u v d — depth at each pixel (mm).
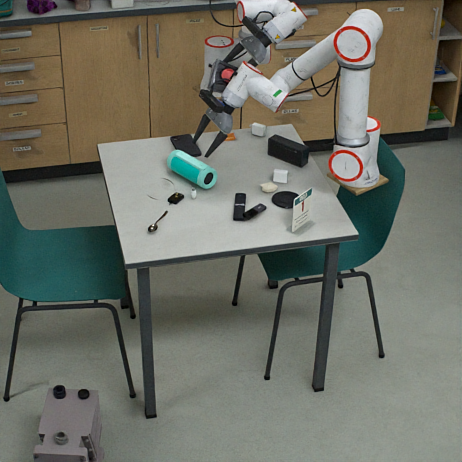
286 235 2928
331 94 4572
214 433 3211
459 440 3189
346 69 2799
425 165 4741
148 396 3198
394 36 4458
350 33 2709
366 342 3616
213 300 3816
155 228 2941
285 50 4377
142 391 3375
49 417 2932
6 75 4138
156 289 3869
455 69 4724
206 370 3474
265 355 3548
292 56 4404
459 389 3401
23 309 3097
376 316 3418
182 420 3259
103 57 4195
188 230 2941
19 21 3980
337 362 3520
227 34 4265
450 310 3782
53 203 4391
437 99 4995
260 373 3465
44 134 4354
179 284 3900
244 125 4567
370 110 4675
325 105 4601
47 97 4247
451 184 4594
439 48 4883
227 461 3105
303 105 4574
